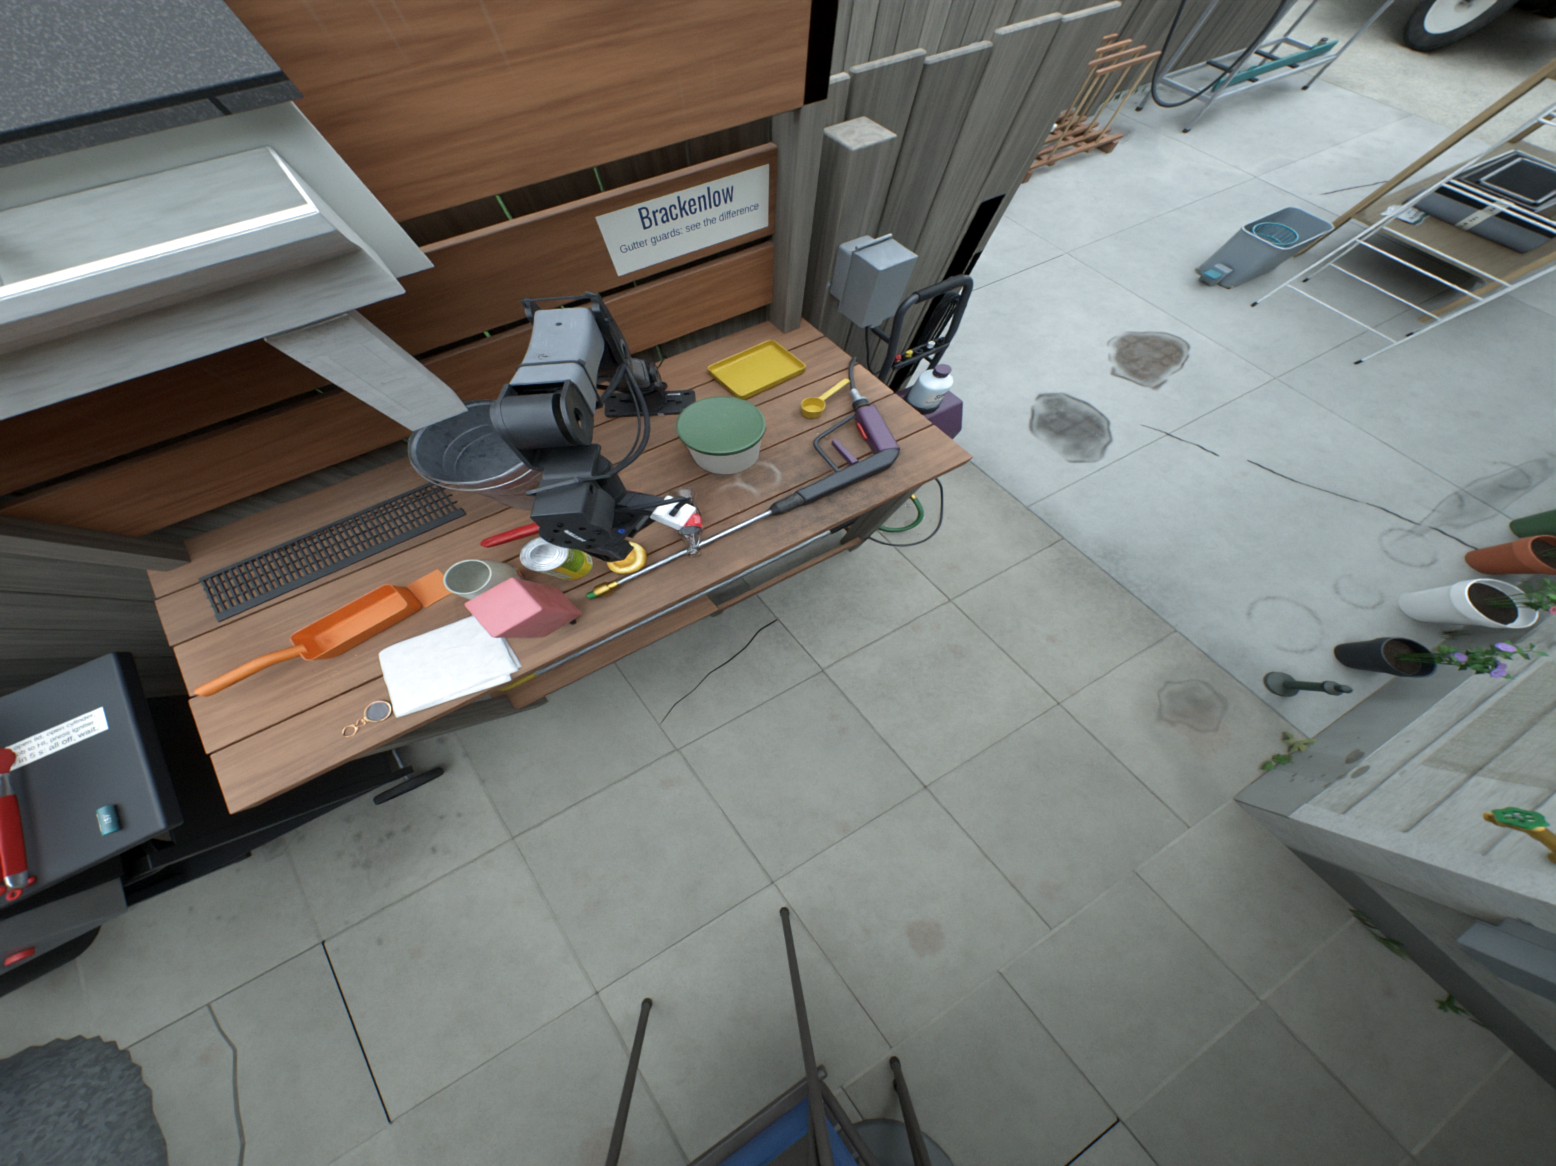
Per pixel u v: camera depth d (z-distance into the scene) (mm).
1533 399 1917
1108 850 1290
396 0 343
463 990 1173
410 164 432
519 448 357
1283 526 1687
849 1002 1162
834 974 1184
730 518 789
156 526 710
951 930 1220
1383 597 1580
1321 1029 1141
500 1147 1062
